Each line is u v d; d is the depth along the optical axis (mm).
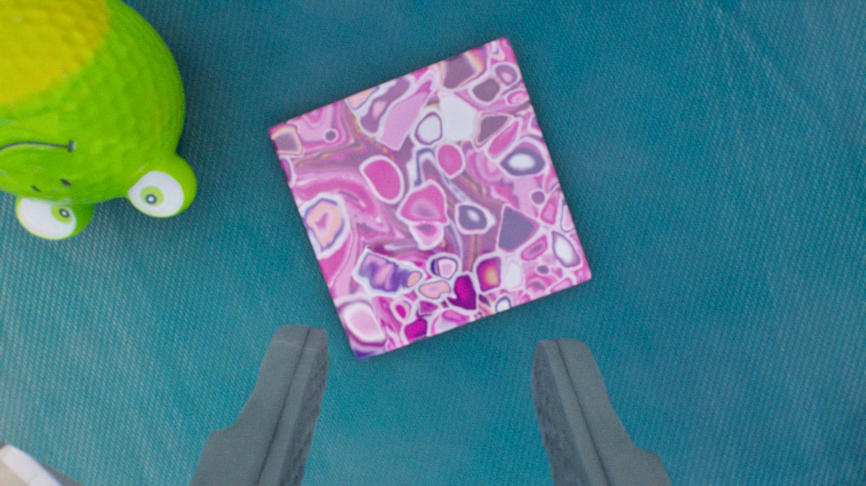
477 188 219
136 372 238
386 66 224
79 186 177
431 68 216
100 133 168
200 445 240
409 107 217
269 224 231
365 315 225
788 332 229
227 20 224
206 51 226
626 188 226
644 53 221
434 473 238
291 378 109
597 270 229
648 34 220
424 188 220
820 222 225
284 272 233
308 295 233
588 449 96
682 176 225
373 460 239
